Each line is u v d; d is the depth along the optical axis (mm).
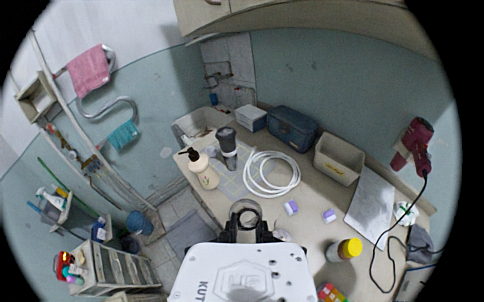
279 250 87
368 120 318
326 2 74
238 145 601
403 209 182
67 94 417
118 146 801
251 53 590
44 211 308
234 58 705
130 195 1146
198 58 923
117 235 1065
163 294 679
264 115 615
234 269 75
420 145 107
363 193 314
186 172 545
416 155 115
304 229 314
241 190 446
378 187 302
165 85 897
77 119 546
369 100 280
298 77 491
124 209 1099
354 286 144
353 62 256
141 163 1092
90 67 418
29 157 294
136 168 1077
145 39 594
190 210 1356
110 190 966
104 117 697
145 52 654
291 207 359
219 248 97
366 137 354
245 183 454
